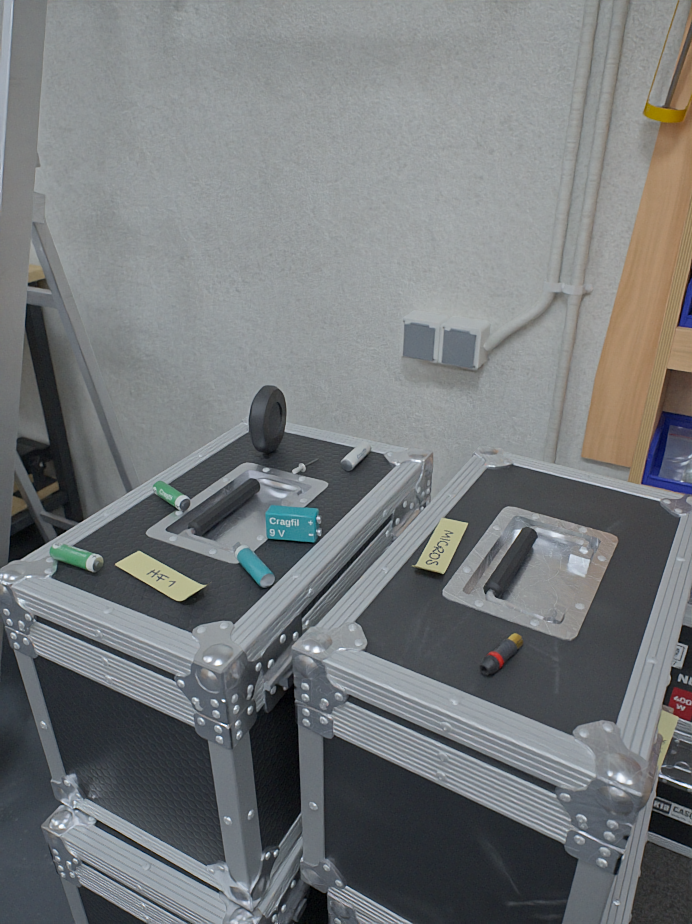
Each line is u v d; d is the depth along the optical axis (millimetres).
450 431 1409
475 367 1272
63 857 706
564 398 1254
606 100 1031
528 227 1179
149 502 704
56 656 599
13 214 1077
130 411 1823
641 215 1084
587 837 445
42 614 581
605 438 1256
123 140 1485
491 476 745
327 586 623
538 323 1238
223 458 787
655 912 1171
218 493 722
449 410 1390
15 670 1648
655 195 1064
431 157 1205
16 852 1260
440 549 624
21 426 2069
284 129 1308
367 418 1489
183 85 1367
